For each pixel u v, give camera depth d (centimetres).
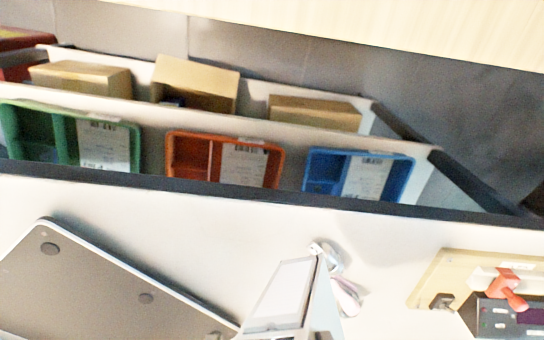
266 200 29.9
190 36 98.5
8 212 28.2
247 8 20.6
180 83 81.5
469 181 53.3
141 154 61.5
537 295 39.0
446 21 21.8
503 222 34.7
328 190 69.2
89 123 56.7
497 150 130.6
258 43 101.0
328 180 65.0
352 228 32.1
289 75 107.4
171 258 33.0
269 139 61.4
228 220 30.4
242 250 32.9
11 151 55.1
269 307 13.8
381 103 115.4
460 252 34.2
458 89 114.2
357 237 32.9
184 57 102.0
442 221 32.8
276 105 83.9
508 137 127.3
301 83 109.3
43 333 35.1
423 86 112.7
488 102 117.9
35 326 34.2
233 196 29.5
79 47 98.3
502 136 126.8
